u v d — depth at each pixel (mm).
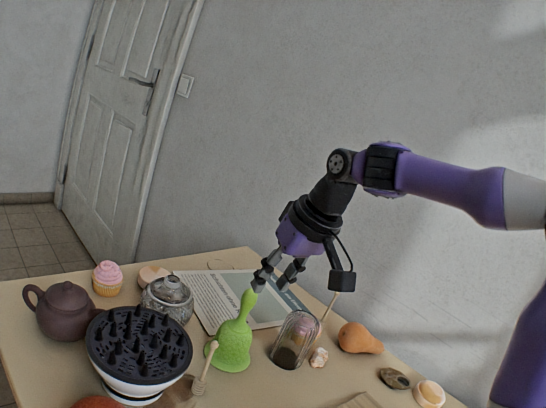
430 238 745
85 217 1951
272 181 1029
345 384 625
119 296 644
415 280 769
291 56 966
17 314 493
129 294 661
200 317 672
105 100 1744
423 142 746
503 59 615
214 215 1195
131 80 1431
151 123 1406
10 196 2037
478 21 638
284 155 997
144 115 1464
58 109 2047
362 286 857
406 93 763
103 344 420
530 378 219
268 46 1018
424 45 724
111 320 464
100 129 1783
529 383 219
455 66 684
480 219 274
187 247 1300
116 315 480
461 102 684
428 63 723
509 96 616
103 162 1787
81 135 1996
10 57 1667
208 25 1192
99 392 436
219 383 538
